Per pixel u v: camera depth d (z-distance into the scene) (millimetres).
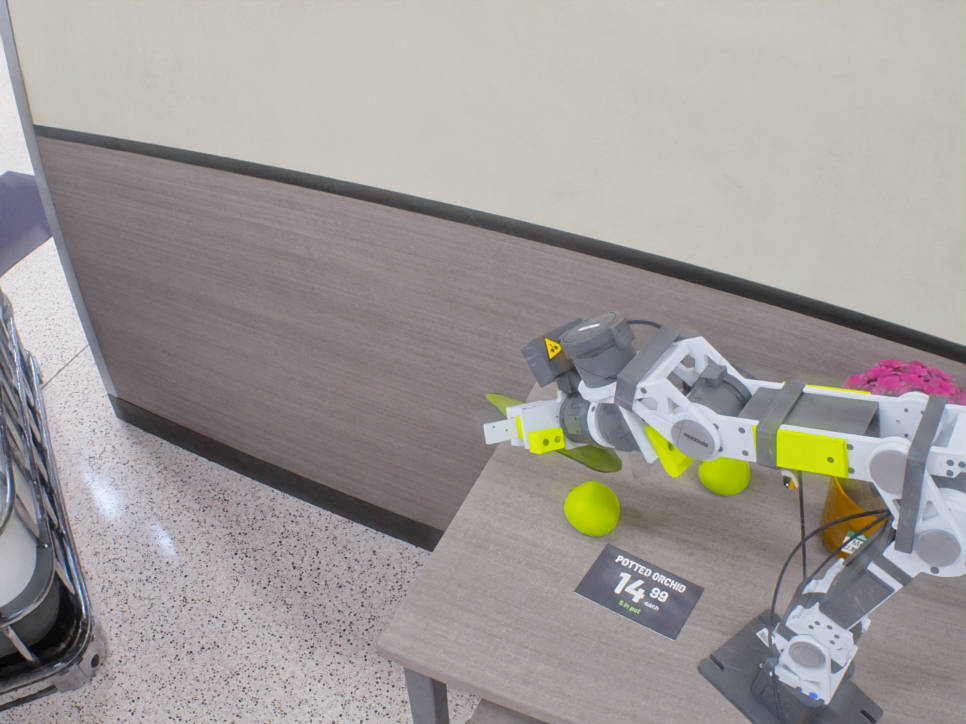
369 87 1206
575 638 938
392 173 1293
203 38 1270
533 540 1049
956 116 859
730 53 950
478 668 907
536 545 1043
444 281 1386
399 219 1342
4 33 1457
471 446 1623
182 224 1583
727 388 710
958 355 1051
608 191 1153
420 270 1393
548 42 1045
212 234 1562
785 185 1029
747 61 947
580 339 746
